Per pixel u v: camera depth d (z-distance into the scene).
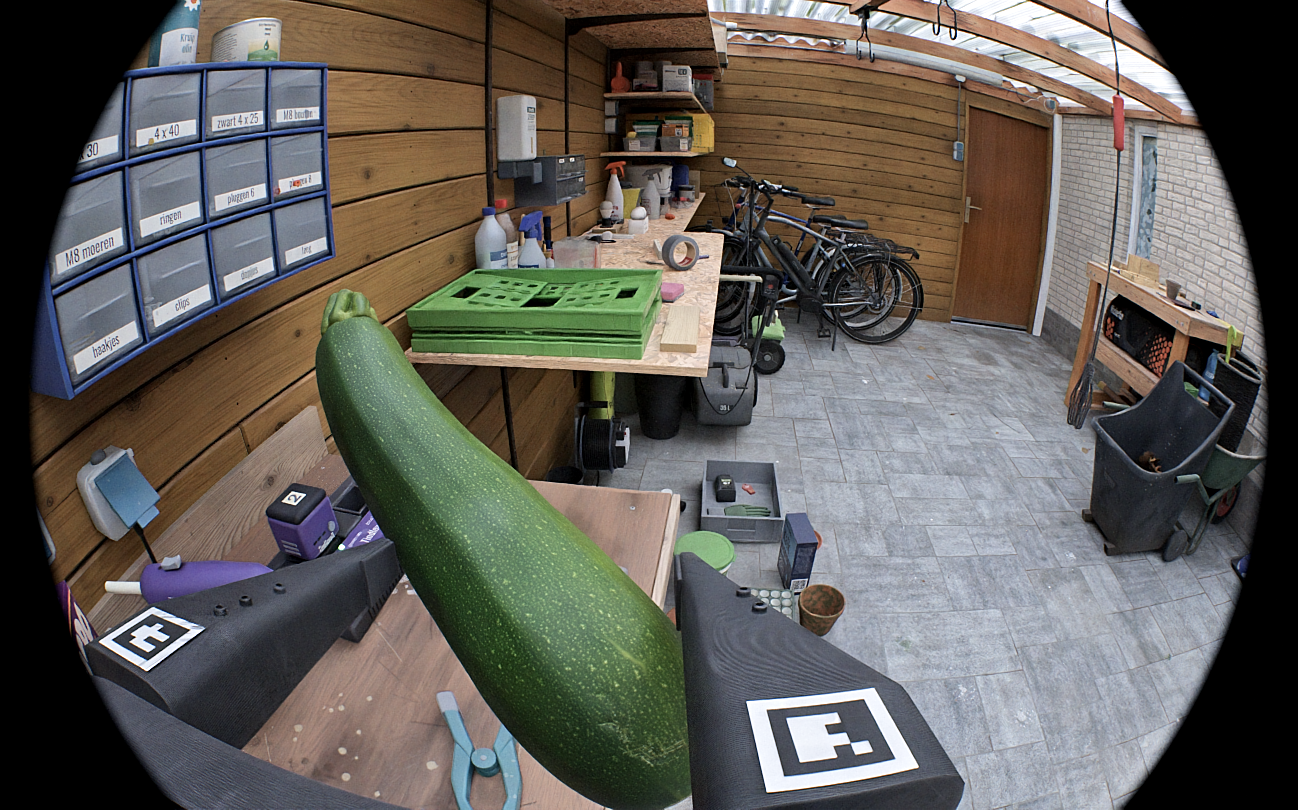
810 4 2.565
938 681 1.385
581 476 2.142
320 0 0.617
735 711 0.065
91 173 0.234
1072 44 1.883
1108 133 2.829
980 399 3.166
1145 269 2.346
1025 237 4.168
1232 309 1.729
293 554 0.492
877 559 1.925
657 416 2.675
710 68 3.173
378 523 0.148
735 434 2.795
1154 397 1.777
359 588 0.118
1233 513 1.667
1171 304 1.832
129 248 0.309
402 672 0.479
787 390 3.263
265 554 0.611
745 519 1.993
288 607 0.089
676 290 1.403
